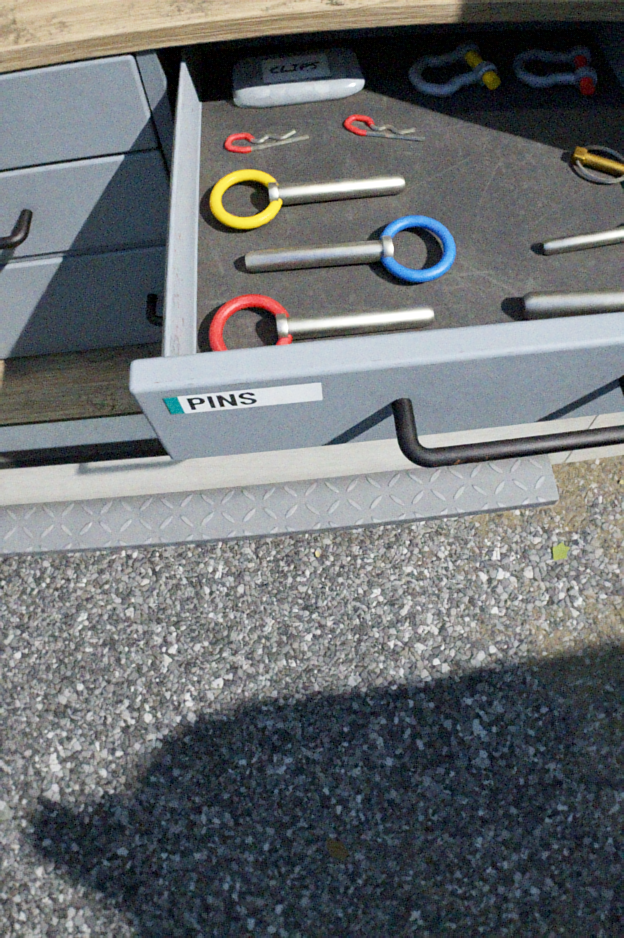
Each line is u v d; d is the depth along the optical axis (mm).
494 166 546
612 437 374
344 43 637
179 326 421
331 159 552
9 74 498
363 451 904
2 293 732
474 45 597
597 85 601
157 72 521
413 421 383
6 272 702
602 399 421
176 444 412
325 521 941
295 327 451
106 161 590
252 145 564
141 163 597
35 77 503
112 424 814
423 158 551
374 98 592
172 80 574
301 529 936
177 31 487
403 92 596
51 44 480
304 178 542
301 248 485
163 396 358
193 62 573
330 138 566
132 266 720
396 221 498
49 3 507
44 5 506
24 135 550
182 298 440
